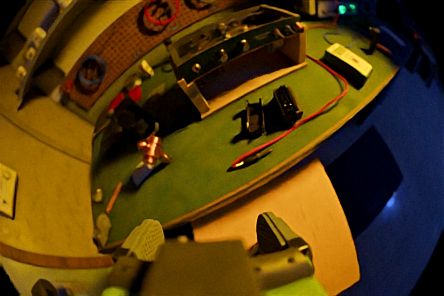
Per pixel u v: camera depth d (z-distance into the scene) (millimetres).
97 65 489
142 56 596
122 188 407
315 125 272
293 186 386
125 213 368
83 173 547
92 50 417
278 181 407
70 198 413
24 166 223
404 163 555
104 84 588
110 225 369
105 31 384
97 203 438
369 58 251
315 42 354
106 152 461
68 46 326
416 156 457
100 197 419
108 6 301
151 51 596
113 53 491
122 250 66
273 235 85
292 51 315
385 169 670
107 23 368
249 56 405
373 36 188
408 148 549
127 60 558
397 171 588
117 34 428
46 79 348
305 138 272
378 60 231
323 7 322
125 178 417
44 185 304
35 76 221
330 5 305
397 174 581
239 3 514
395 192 553
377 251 466
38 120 338
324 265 258
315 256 283
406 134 587
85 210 462
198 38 324
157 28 497
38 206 239
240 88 365
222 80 400
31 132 285
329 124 260
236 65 407
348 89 262
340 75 283
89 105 621
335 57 271
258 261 55
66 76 418
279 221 95
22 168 210
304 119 278
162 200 339
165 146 398
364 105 233
